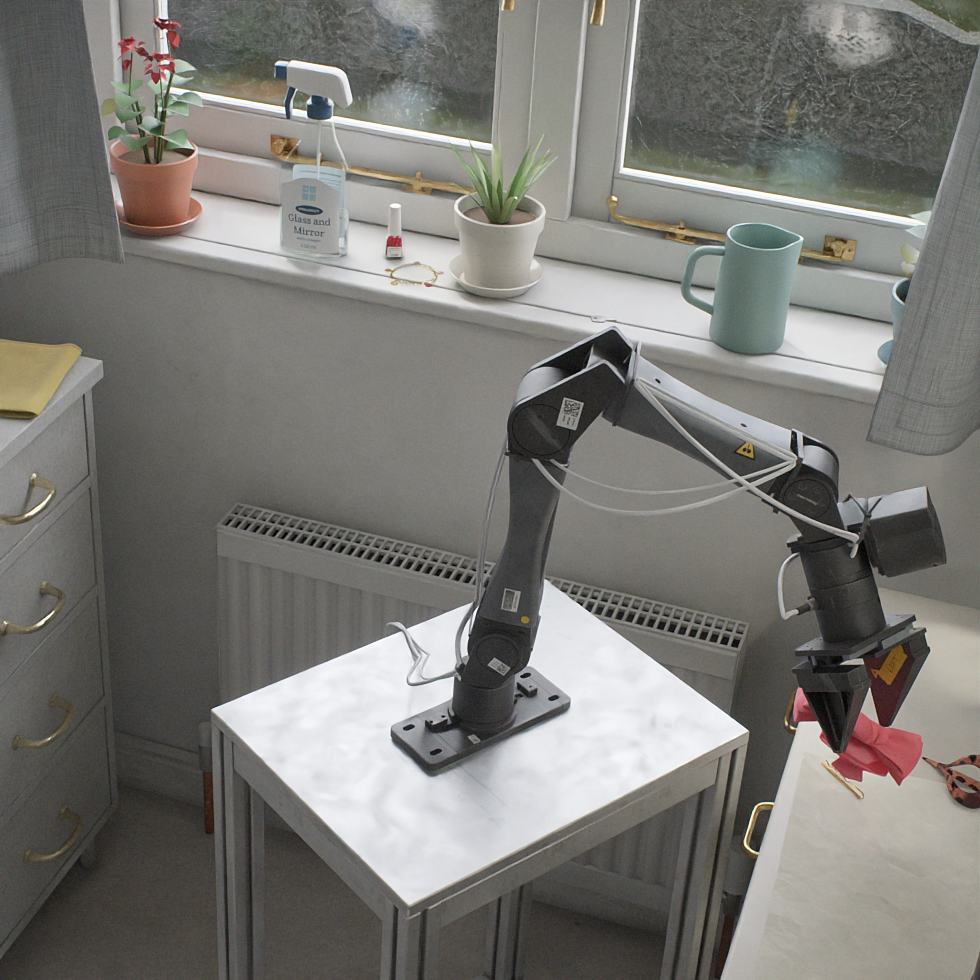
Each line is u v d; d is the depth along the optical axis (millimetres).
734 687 2389
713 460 1639
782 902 1747
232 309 2466
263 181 2517
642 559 2451
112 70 2508
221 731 1932
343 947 2696
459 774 1863
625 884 2606
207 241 2425
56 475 2364
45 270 2534
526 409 1694
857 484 2293
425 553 2509
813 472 1688
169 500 2664
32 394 2277
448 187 2436
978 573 2299
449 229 2461
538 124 2346
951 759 1941
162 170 2365
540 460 1727
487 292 2308
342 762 1869
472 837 1786
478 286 2303
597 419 2367
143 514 2693
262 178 2515
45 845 2569
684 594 2457
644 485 2393
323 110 2291
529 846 1784
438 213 2455
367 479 2532
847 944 1706
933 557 1710
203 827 2894
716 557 2412
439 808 1819
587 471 2411
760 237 2238
